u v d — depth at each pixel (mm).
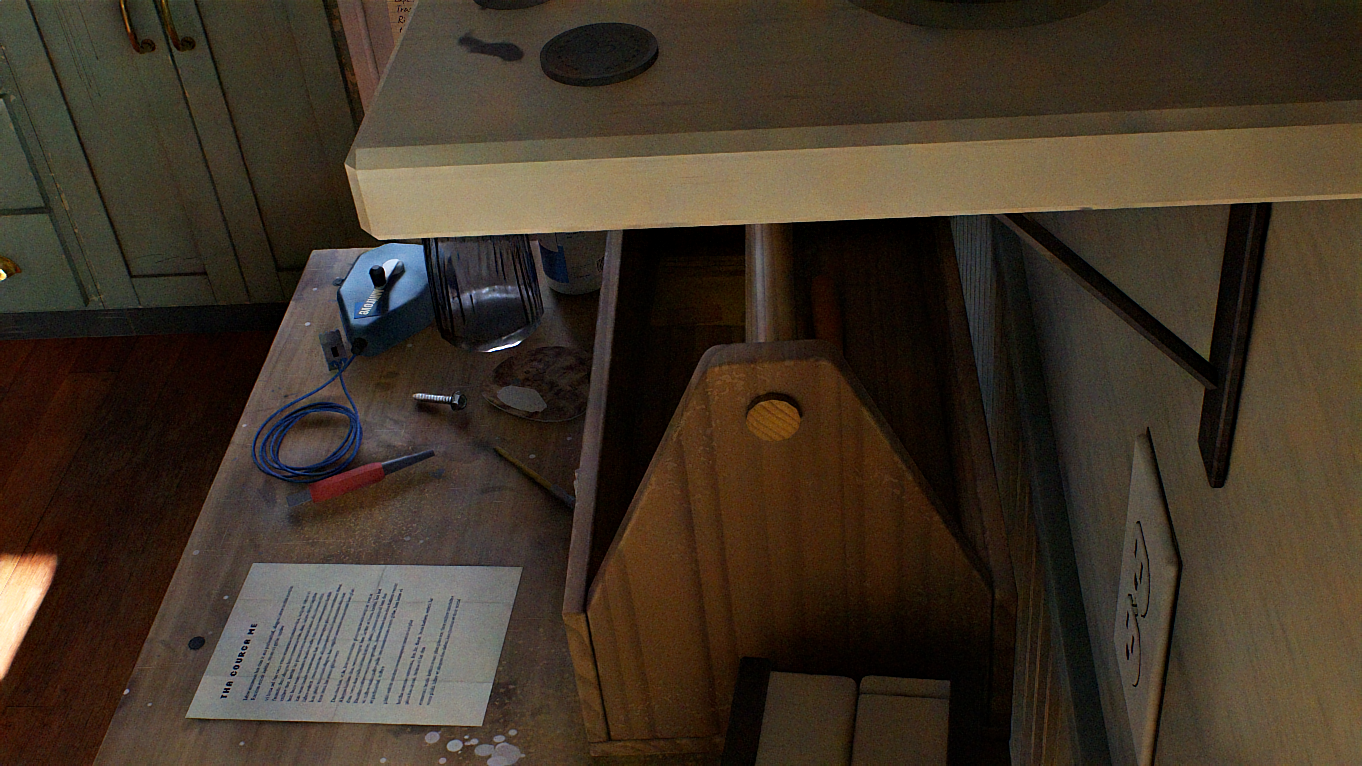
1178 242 537
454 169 308
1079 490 799
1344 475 361
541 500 1060
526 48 336
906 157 300
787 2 341
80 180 2452
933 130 298
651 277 1227
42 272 2568
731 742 762
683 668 845
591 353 1179
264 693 950
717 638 830
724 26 335
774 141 301
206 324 2717
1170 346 455
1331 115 290
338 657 967
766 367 717
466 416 1136
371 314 1190
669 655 839
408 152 308
